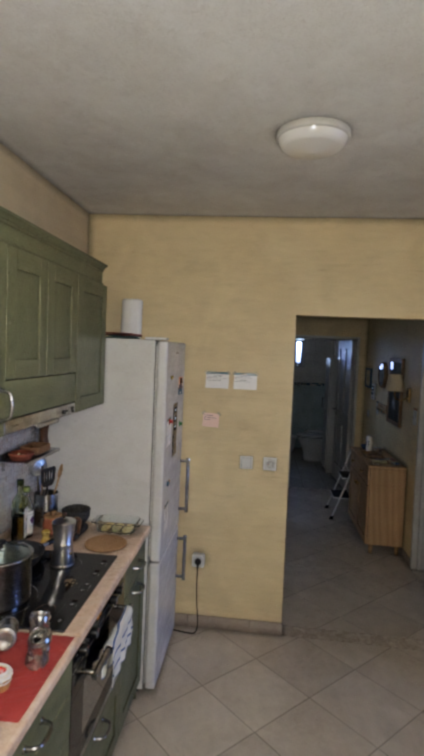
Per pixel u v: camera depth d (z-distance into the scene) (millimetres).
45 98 1757
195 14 1287
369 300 3112
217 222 3179
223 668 2908
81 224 3126
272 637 3239
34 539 2353
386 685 2834
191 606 3317
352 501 5350
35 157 2315
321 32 1337
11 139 2125
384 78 1543
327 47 1400
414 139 1959
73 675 1622
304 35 1352
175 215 3200
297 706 2633
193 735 2410
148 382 2570
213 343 3219
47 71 1585
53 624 1648
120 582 2134
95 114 1857
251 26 1323
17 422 1677
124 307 2962
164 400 2568
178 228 3205
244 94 1665
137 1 1250
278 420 3202
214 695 2685
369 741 2429
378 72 1512
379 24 1299
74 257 2144
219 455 3250
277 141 1959
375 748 2389
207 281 3203
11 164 2262
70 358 2111
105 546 2276
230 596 3288
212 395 3236
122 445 2600
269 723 2507
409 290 3086
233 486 3251
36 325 1800
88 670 1695
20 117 1915
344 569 4299
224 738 2400
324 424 7916
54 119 1915
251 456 3225
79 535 2387
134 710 2555
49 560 2122
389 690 2795
